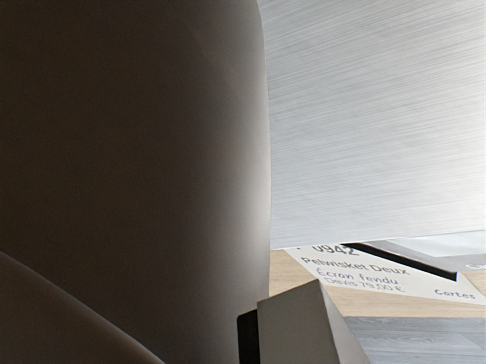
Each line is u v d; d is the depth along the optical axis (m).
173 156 0.095
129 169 0.088
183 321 0.084
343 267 0.557
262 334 0.078
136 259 0.083
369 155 0.316
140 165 0.090
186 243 0.090
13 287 0.064
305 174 0.346
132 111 0.093
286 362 0.075
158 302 0.082
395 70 0.267
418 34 0.248
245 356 0.078
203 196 0.096
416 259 0.434
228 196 0.102
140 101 0.095
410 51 0.256
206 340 0.086
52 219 0.078
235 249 0.100
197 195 0.095
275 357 0.075
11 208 0.076
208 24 0.114
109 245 0.081
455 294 0.529
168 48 0.103
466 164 0.297
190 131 0.100
